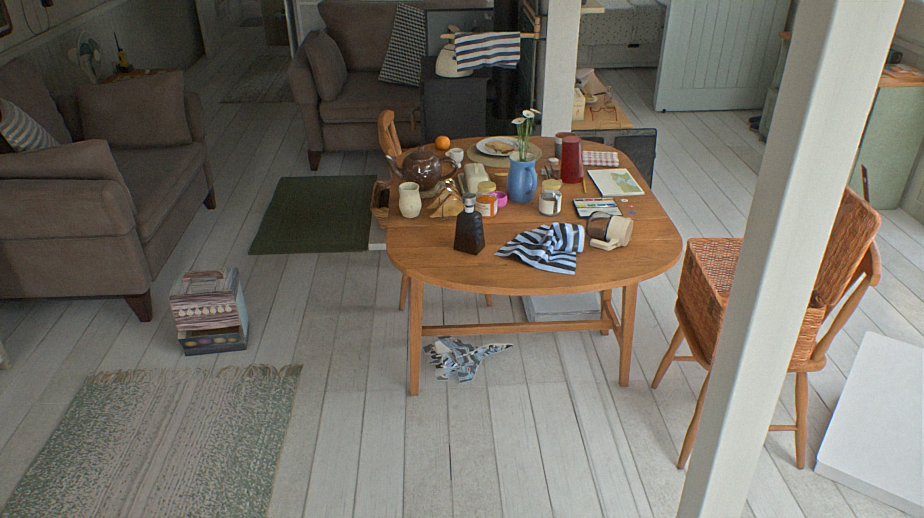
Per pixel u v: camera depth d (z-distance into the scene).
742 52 5.084
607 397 2.557
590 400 2.544
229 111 5.400
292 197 4.036
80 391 2.598
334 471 2.264
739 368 1.162
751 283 1.102
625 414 2.480
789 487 2.192
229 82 6.076
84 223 2.678
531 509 2.127
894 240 3.555
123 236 2.735
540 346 2.822
